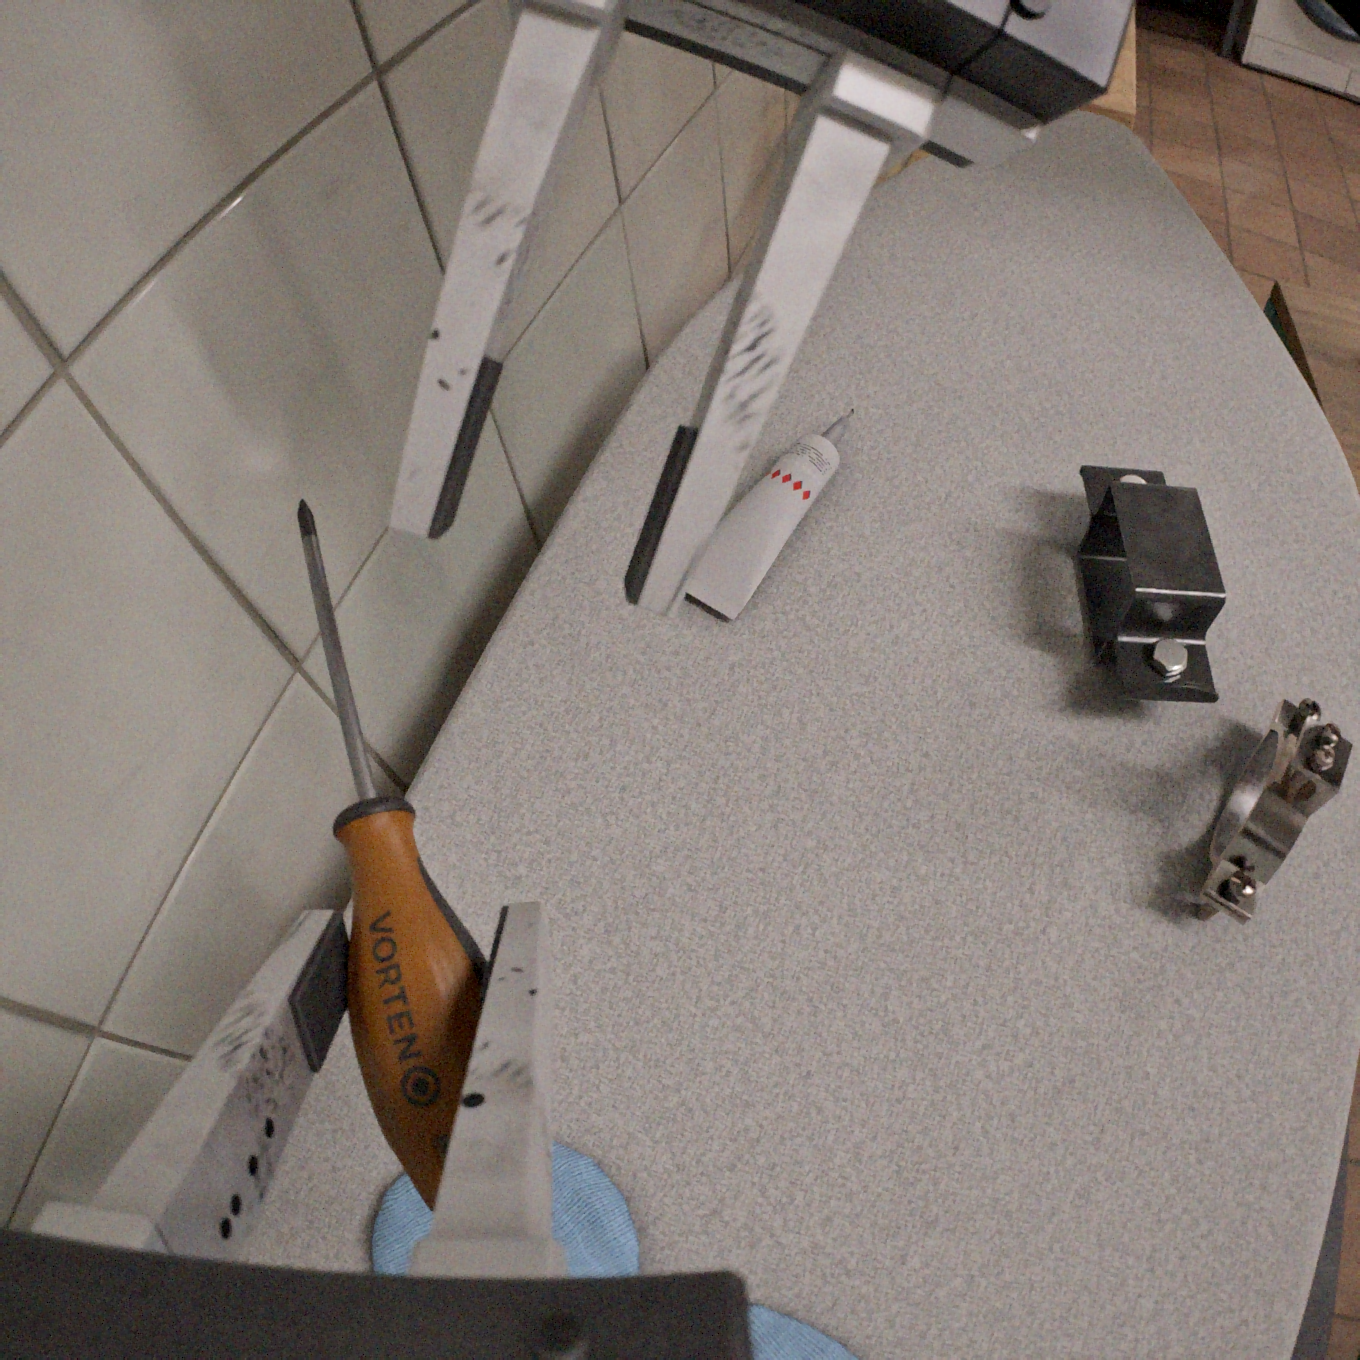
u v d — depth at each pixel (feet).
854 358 1.407
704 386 0.530
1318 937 0.887
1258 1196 0.766
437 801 1.117
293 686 1.083
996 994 0.924
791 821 1.050
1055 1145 0.837
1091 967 0.921
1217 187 6.196
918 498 1.254
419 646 1.334
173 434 0.786
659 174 1.579
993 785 1.039
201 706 0.935
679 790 1.086
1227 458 1.232
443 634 1.390
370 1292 0.251
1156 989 0.897
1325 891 0.911
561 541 1.290
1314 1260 0.722
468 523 1.360
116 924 0.882
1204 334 1.369
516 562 1.548
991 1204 0.819
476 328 0.457
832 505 1.265
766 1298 0.804
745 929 0.996
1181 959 0.907
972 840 1.011
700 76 1.593
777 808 1.060
